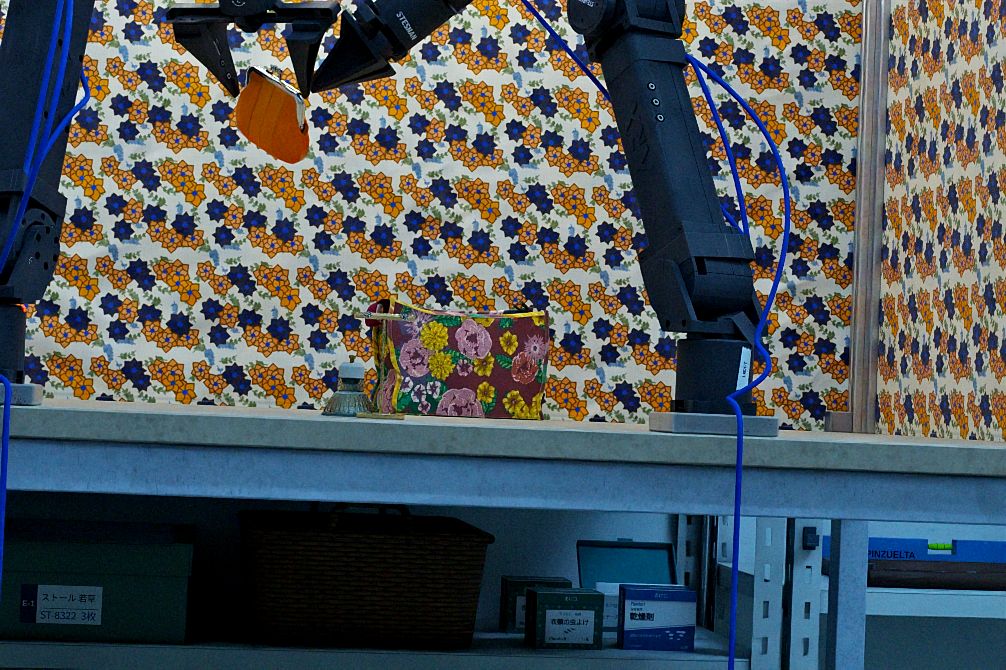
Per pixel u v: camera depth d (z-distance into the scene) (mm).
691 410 1582
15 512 3092
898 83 2586
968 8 2356
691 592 2850
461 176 2568
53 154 1563
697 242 1604
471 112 2573
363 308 2545
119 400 2496
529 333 2365
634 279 2598
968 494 1595
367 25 1901
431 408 2291
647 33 1695
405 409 2275
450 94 2569
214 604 3134
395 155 2557
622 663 2761
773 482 1572
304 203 2538
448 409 2301
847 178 2645
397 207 2555
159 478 1501
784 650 2821
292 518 3090
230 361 2518
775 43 2636
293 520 3092
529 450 1533
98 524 2975
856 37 2652
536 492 1543
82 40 1596
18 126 1547
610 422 2588
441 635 2749
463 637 2759
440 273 2561
